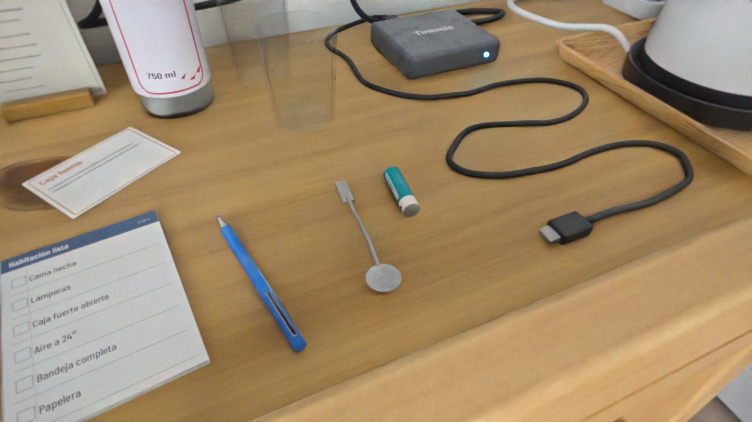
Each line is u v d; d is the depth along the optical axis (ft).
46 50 1.464
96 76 1.591
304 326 0.988
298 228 1.195
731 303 0.549
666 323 0.522
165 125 1.528
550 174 1.362
